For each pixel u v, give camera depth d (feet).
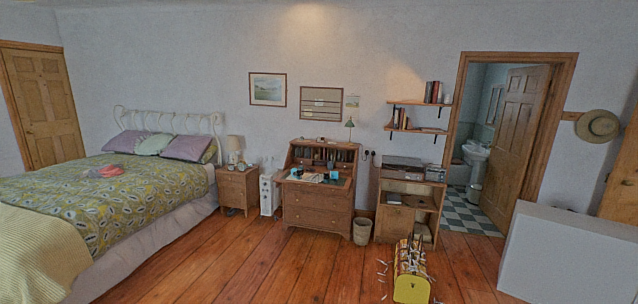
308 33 9.453
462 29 8.316
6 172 10.766
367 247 9.134
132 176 8.256
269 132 10.833
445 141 9.304
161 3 10.282
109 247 6.721
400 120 8.925
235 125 11.123
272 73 10.096
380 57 9.094
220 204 10.820
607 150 8.239
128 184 7.750
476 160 12.544
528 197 9.104
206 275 7.550
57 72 12.146
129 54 11.450
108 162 9.433
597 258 6.050
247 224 10.302
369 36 9.004
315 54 9.586
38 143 11.706
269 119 10.682
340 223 9.395
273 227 10.162
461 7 8.172
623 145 7.620
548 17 7.734
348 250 8.930
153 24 10.807
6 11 10.316
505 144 10.662
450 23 8.350
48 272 5.283
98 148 13.317
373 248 9.091
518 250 6.977
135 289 6.959
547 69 8.473
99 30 11.494
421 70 8.897
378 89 9.383
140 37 11.106
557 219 6.509
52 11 11.692
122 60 11.615
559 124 8.362
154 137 10.913
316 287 7.262
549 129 8.431
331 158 9.863
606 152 8.259
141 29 10.997
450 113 9.020
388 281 7.585
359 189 10.546
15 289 4.934
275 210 11.502
